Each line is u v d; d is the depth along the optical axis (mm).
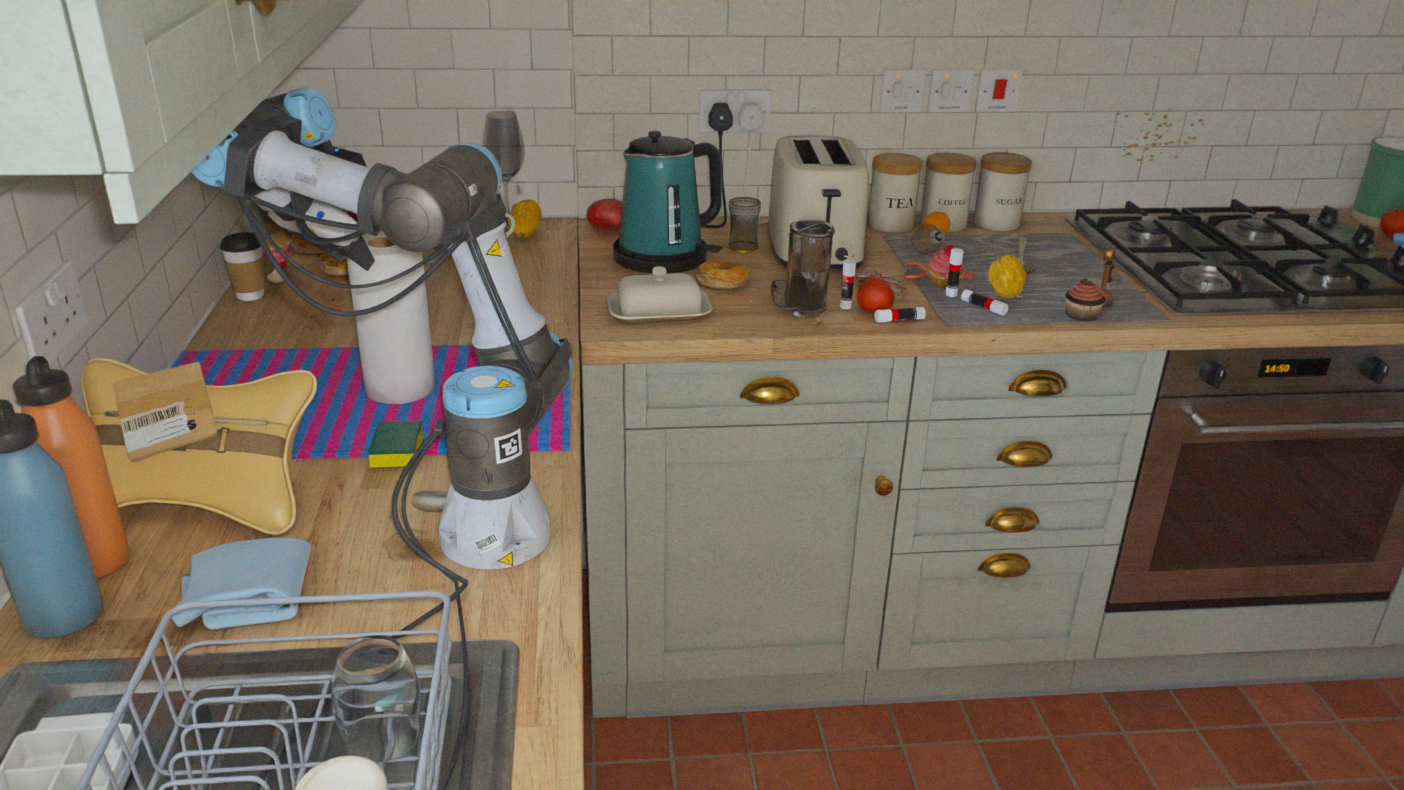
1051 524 2128
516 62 2178
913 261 2146
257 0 995
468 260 1264
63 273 1340
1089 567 2177
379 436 1472
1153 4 2248
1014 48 2261
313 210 1392
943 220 2240
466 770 1010
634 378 1885
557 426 1553
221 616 1173
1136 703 2402
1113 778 2215
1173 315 1949
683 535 2056
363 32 2125
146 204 795
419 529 1336
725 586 2121
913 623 2201
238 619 1172
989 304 1933
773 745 2270
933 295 2000
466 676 1112
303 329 1823
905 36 2228
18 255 1256
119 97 745
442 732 1019
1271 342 1930
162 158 828
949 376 1953
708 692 2319
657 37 2182
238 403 1344
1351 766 2259
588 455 1947
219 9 957
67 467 1173
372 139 2220
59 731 1002
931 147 2342
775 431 1961
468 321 1864
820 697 2356
